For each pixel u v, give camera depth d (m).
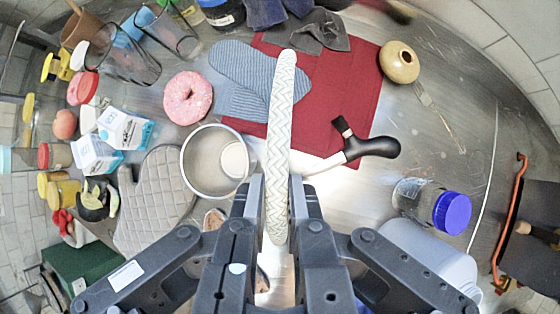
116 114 0.267
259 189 0.096
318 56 0.325
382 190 0.327
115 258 1.099
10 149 0.187
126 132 0.283
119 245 0.341
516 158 0.293
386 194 0.327
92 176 0.321
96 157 0.280
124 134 0.280
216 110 0.337
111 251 1.128
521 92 0.207
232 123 0.339
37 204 0.673
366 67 0.320
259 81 0.323
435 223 0.203
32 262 0.544
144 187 0.329
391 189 0.326
